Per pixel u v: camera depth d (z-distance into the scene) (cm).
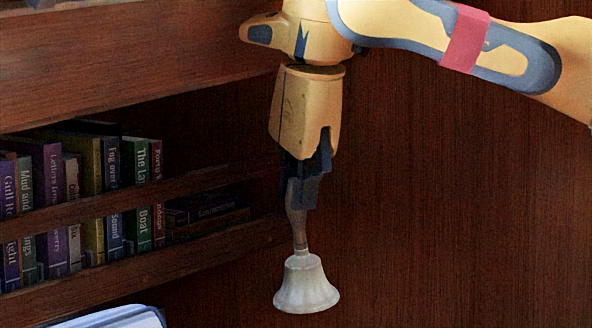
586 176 192.7
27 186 185.1
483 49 144.8
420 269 211.7
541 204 197.6
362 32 146.9
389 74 209.7
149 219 202.3
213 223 216.2
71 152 194.4
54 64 141.7
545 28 146.2
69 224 184.8
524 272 200.9
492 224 203.0
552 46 144.6
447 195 206.8
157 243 204.3
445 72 203.9
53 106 146.7
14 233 176.9
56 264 187.9
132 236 201.3
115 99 157.3
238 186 230.7
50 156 185.1
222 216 217.9
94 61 148.1
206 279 238.1
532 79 145.1
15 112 141.0
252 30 161.3
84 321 123.1
